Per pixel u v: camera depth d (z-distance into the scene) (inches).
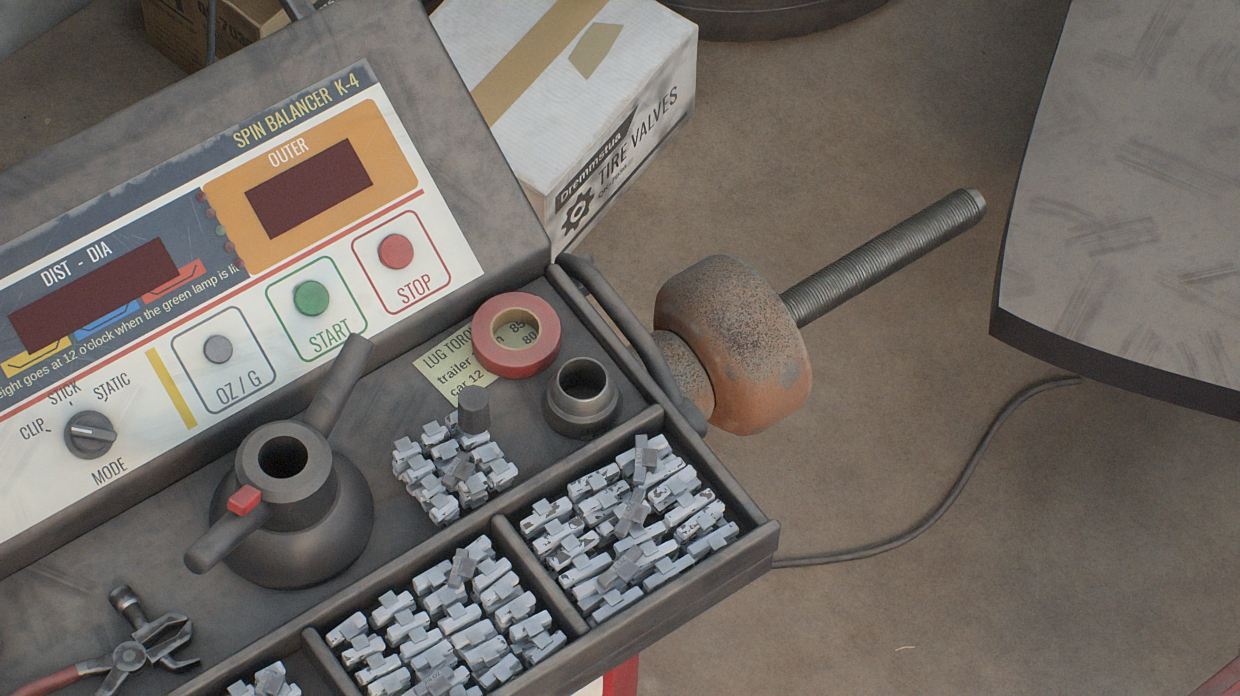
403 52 89.59
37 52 135.99
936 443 125.39
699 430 91.07
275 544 84.23
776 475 124.36
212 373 86.72
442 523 86.39
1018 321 114.59
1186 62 120.75
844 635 120.25
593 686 91.78
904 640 120.19
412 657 83.97
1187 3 122.55
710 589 85.76
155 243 86.51
